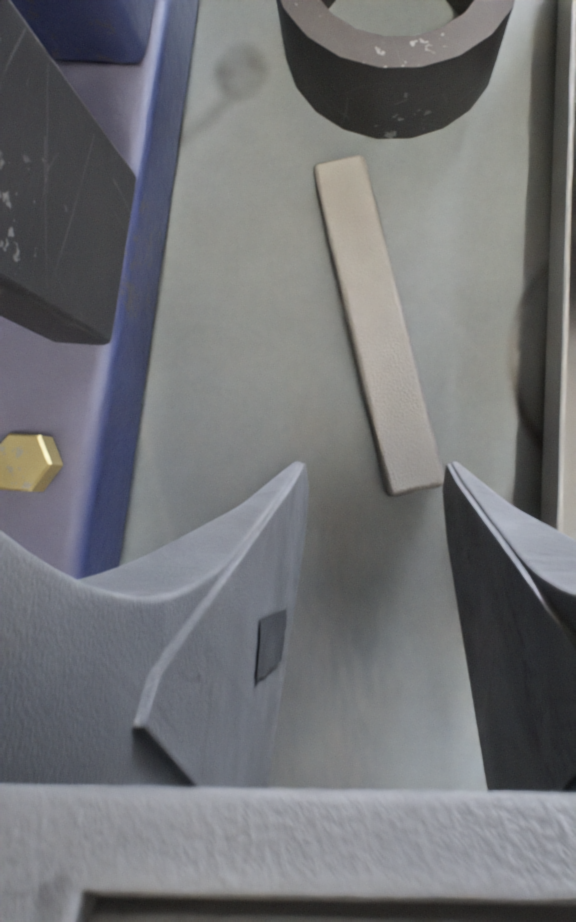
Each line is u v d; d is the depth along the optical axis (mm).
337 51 170
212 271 193
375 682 167
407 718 165
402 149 202
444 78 177
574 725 60
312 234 196
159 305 191
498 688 93
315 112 205
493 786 100
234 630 81
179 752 61
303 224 197
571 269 192
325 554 174
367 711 165
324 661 168
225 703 78
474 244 195
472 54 174
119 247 157
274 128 204
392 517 177
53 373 155
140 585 67
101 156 144
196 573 74
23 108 112
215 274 193
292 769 162
